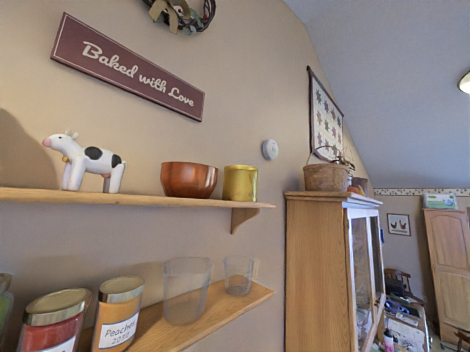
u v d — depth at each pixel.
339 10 1.518
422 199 3.386
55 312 0.287
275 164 1.081
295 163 1.278
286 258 1.038
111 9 0.513
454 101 1.893
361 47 1.707
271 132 1.081
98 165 0.364
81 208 0.428
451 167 2.741
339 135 2.169
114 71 0.488
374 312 1.119
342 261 0.842
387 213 3.690
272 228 0.997
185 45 0.687
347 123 2.569
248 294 0.607
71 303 0.313
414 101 2.014
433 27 1.445
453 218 2.796
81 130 0.441
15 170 0.361
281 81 1.237
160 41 0.613
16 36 0.378
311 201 0.995
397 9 1.414
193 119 0.673
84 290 0.354
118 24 0.523
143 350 0.363
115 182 0.389
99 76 0.463
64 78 0.427
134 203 0.345
